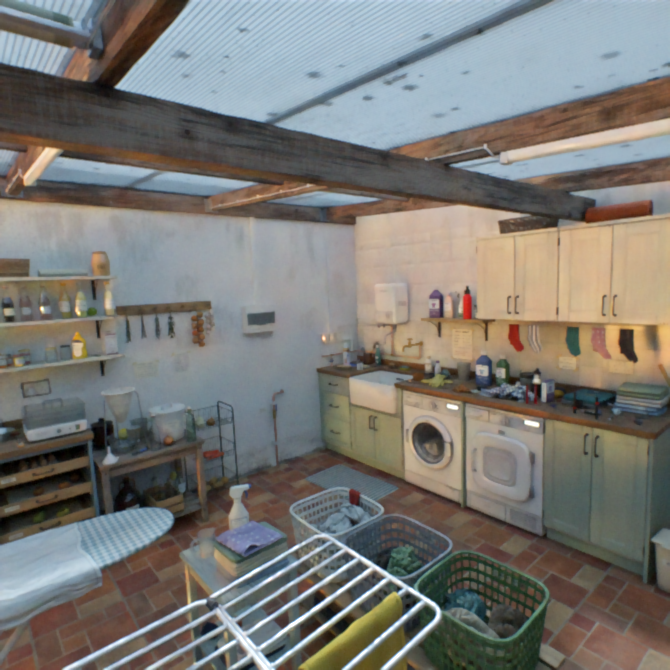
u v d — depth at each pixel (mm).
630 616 2306
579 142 1537
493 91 1446
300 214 4396
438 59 1218
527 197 2442
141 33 843
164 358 3675
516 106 1586
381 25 1043
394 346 4632
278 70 1287
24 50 1164
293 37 1098
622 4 959
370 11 985
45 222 3082
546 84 1390
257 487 3985
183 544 3138
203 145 1252
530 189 2457
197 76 1327
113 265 3379
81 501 3092
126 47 898
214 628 2003
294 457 4604
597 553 2793
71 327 3227
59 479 3053
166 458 3209
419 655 1693
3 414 3003
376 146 2130
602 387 3139
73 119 1046
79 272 3113
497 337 3719
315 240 4594
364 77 1336
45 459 2812
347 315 4951
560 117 1572
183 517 3515
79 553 1497
